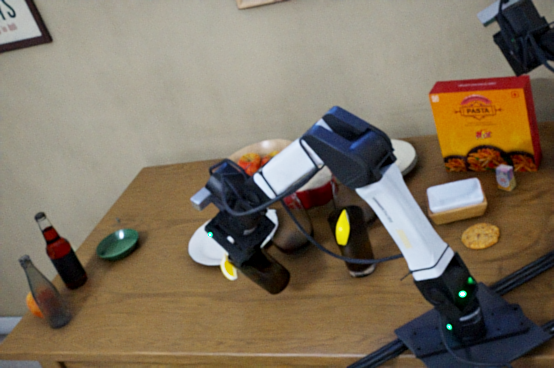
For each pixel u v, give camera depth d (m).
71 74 2.352
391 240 1.697
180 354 1.600
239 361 1.551
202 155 2.377
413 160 1.906
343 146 1.209
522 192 1.695
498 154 1.764
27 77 2.415
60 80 2.380
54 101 2.438
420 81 2.002
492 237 1.582
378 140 1.235
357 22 1.961
